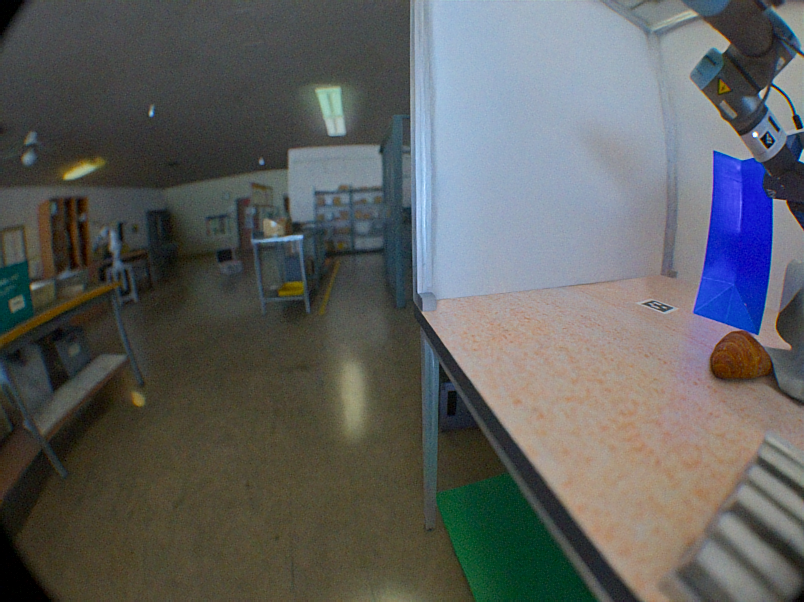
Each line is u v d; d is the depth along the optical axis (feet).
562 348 1.112
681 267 2.270
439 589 1.642
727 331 1.003
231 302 10.607
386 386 5.431
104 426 2.515
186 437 3.209
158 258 24.841
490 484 2.380
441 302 1.776
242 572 1.440
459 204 1.713
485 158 1.679
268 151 21.026
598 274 2.182
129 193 19.004
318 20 5.656
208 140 14.298
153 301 10.382
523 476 0.588
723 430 0.430
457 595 1.558
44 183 6.001
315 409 4.591
